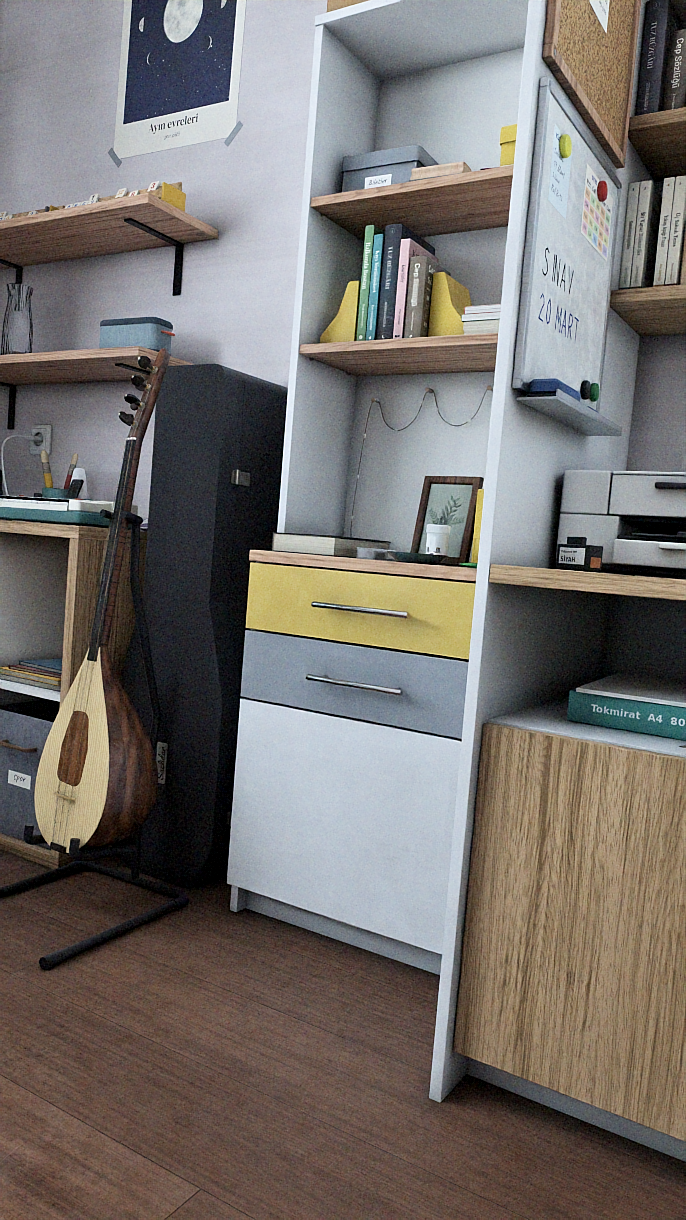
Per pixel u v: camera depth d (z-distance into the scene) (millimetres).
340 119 1870
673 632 1652
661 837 1117
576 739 1178
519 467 1261
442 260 1909
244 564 2000
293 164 2130
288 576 1745
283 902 1824
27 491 2636
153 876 2004
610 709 1266
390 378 1979
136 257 2397
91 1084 1235
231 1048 1351
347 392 2000
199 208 2282
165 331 2168
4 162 2668
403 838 1622
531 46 1166
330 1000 1519
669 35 1525
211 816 1912
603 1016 1158
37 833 2058
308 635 1723
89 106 2481
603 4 1328
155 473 1974
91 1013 1417
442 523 1814
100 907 1820
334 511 2006
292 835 1749
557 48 1199
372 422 2004
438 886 1587
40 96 2583
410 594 1607
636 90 1531
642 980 1131
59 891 1884
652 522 1333
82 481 2344
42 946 1630
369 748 1656
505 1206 1065
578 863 1172
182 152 2308
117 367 2236
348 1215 1030
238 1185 1064
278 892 1769
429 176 1693
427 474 1935
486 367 1820
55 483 2573
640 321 1602
